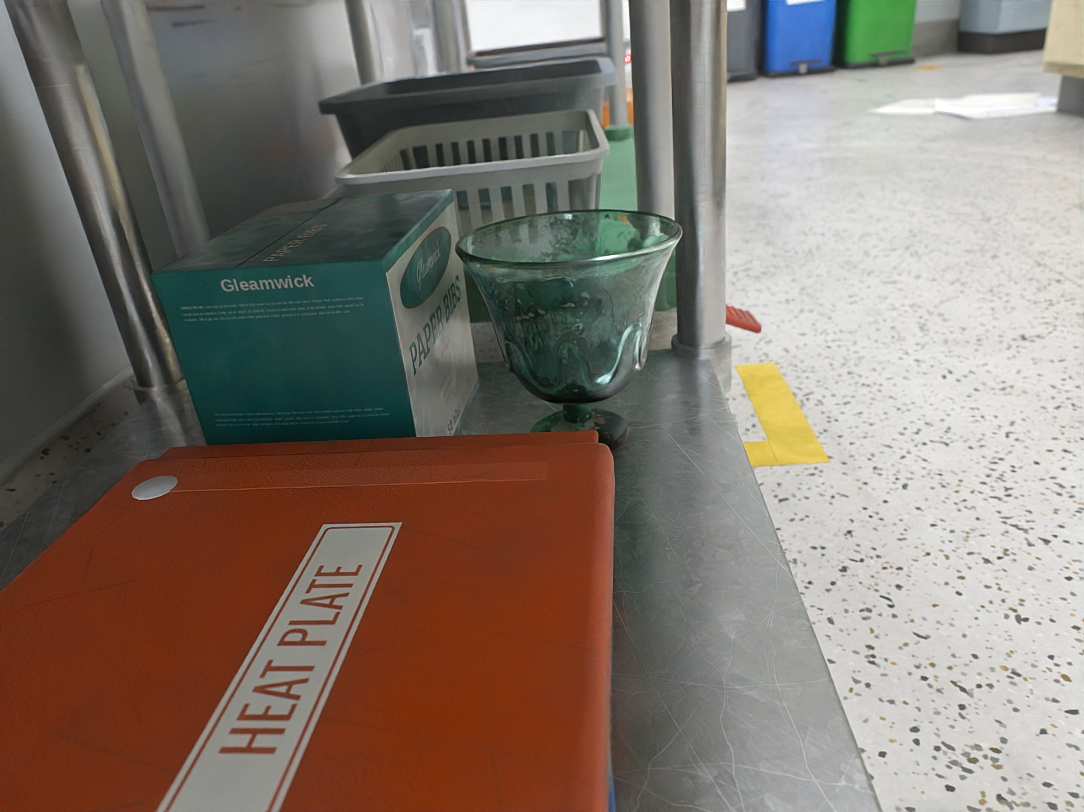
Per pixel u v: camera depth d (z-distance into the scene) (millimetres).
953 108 2563
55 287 659
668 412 548
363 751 242
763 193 1790
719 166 567
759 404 887
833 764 290
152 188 815
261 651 285
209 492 391
